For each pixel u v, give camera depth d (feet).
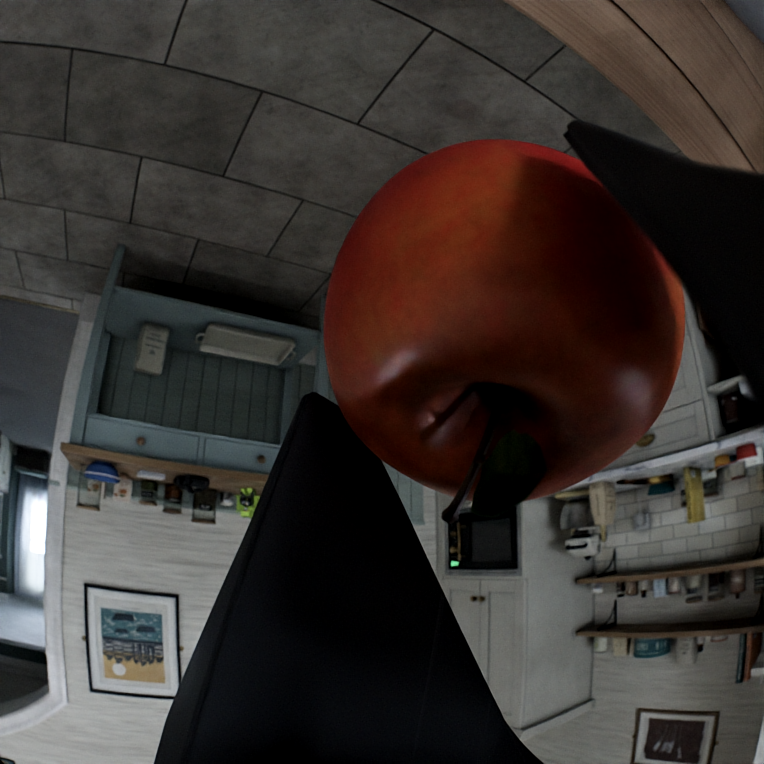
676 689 5.510
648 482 6.222
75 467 5.857
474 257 0.167
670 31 0.589
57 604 5.286
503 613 7.151
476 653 7.375
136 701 5.396
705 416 4.894
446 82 3.730
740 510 5.608
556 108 3.899
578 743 6.682
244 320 6.638
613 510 6.178
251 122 4.141
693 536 6.250
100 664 5.330
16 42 2.517
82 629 5.418
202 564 6.819
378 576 0.245
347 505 0.258
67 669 5.014
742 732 4.065
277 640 0.195
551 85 3.640
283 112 4.053
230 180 4.926
